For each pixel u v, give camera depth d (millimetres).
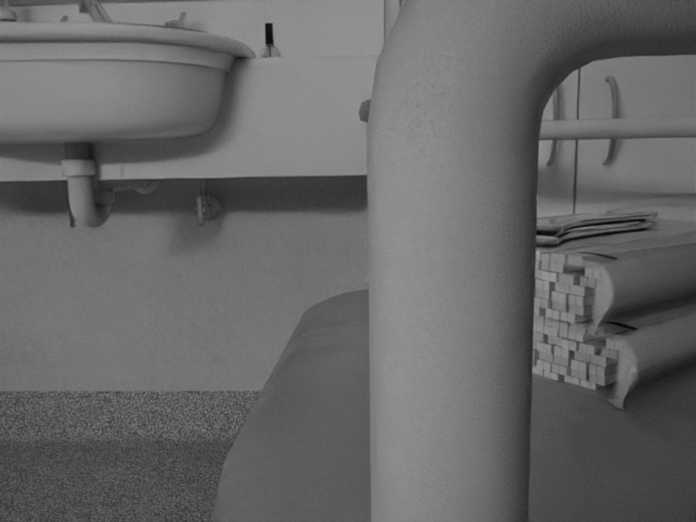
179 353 1440
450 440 81
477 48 73
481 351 79
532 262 83
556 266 336
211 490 1218
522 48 73
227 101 1055
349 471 262
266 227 1388
